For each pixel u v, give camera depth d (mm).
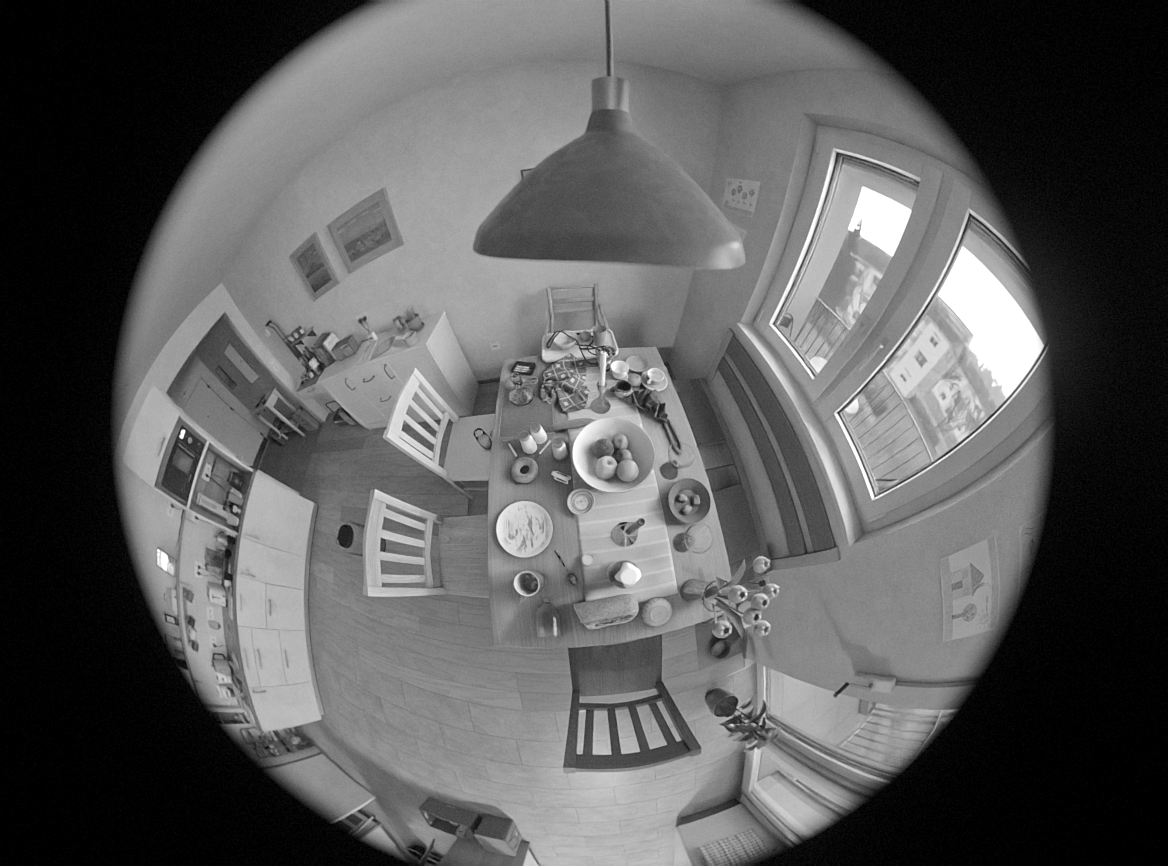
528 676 873
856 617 259
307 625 617
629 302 1612
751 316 1007
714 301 1239
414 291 1243
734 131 404
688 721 587
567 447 926
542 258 148
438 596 1137
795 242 553
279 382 1196
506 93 329
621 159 117
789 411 800
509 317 1613
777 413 857
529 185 142
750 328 1026
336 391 1337
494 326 1657
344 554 1175
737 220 773
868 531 383
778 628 649
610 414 1004
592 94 82
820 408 670
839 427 571
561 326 1749
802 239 509
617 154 116
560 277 1399
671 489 779
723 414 1369
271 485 798
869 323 355
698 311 1459
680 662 887
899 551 196
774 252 672
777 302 803
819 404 686
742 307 996
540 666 921
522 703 743
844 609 331
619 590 633
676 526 741
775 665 541
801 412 718
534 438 896
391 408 1659
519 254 152
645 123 532
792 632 547
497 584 643
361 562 1172
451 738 445
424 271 1146
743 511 973
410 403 971
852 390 492
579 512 772
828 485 556
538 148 659
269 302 636
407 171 557
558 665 929
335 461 1680
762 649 694
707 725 530
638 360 1176
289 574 697
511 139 585
